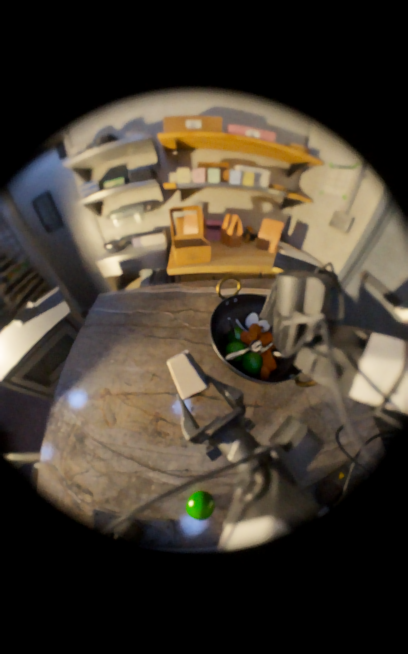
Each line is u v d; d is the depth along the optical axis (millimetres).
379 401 53
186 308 532
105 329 474
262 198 895
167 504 147
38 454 375
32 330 395
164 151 583
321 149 377
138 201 867
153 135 476
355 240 479
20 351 320
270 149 463
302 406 272
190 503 134
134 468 198
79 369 361
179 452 230
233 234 840
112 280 1163
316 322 107
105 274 1010
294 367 286
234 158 642
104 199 785
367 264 485
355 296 619
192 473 198
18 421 668
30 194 521
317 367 113
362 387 68
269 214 1011
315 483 135
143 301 571
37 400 883
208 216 1042
